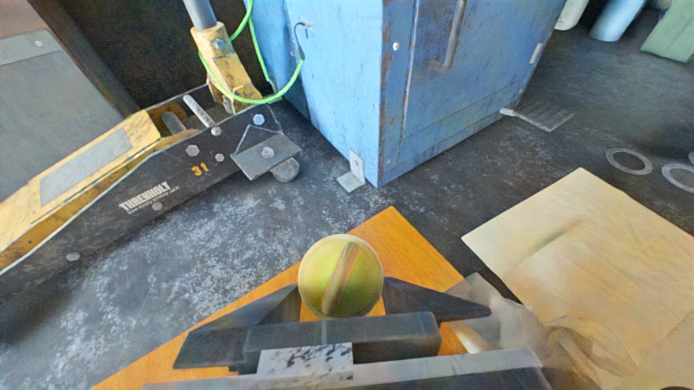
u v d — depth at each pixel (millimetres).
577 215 506
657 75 837
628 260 443
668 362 348
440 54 394
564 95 784
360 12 331
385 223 516
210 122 500
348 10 349
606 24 994
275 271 464
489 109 611
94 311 432
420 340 68
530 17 467
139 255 498
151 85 723
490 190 560
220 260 483
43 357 390
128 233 532
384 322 70
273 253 487
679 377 337
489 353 68
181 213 560
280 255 484
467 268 450
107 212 446
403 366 65
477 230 497
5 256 400
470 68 460
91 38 601
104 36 611
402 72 378
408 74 387
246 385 62
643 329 375
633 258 445
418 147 535
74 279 471
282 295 122
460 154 637
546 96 785
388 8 302
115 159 448
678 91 772
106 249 510
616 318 387
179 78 750
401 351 70
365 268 155
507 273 437
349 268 151
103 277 472
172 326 412
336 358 62
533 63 594
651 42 917
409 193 565
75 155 481
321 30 433
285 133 726
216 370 369
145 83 712
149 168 452
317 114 636
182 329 408
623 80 825
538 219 505
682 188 536
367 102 418
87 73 482
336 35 402
